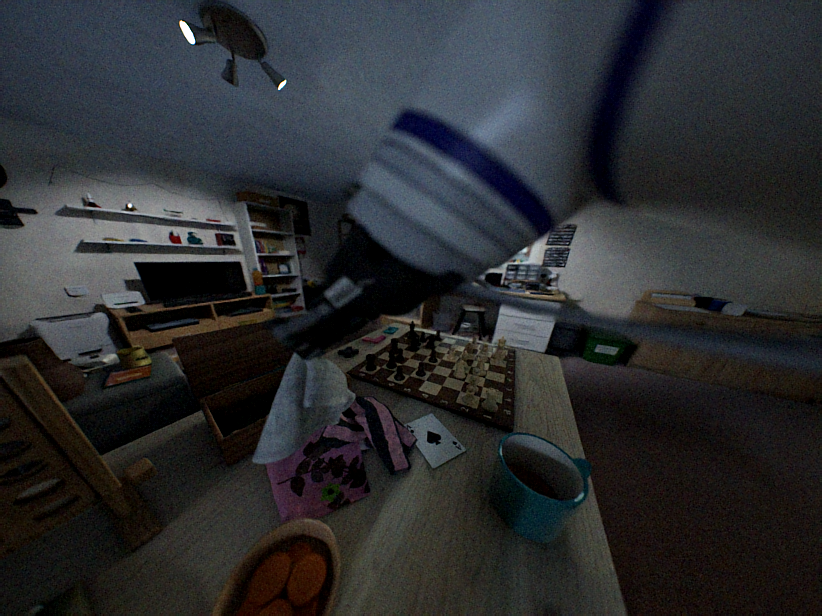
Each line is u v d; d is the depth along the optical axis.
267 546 0.198
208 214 2.184
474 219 0.076
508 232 0.081
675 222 1.629
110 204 1.681
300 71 0.917
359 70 0.904
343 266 0.116
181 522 0.226
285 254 2.683
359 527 0.226
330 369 0.221
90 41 0.808
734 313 1.380
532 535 0.213
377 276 0.109
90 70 0.940
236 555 0.203
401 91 1.013
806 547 0.659
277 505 0.237
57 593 0.178
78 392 0.841
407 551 0.209
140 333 1.697
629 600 0.546
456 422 0.374
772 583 0.583
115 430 0.884
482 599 0.180
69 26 0.755
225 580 0.187
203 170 2.071
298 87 1.005
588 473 0.243
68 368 0.808
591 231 1.883
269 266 2.781
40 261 1.494
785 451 0.999
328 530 0.202
